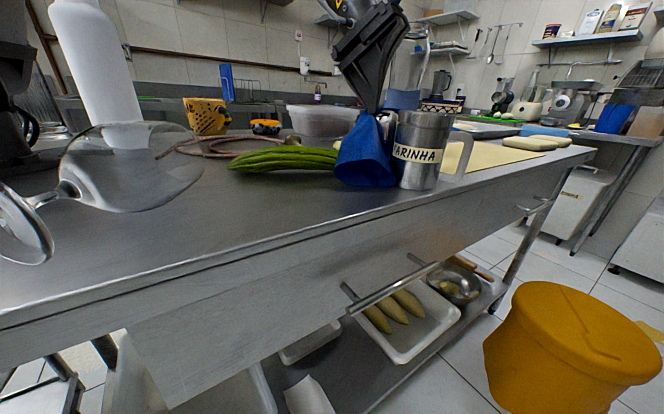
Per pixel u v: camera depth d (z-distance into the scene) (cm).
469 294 105.0
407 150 30.7
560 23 204.1
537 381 76.5
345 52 34.4
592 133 155.7
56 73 146.9
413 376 94.7
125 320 15.8
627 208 195.6
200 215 22.5
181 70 182.3
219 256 17.8
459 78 280.6
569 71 202.7
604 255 185.4
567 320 75.1
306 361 75.6
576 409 72.7
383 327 84.0
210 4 176.4
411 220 31.5
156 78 176.1
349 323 89.2
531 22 219.0
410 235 35.0
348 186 32.3
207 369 23.0
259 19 197.0
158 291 16.2
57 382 67.6
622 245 156.9
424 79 316.9
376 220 27.1
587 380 67.4
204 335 21.2
